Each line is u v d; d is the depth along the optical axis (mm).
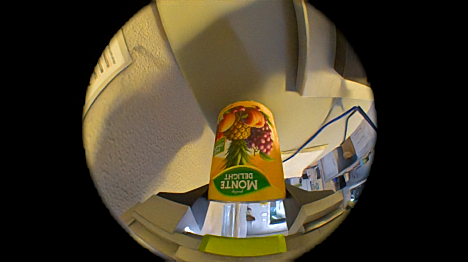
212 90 114
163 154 143
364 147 581
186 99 221
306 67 66
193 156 235
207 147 323
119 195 51
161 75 140
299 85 88
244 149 86
